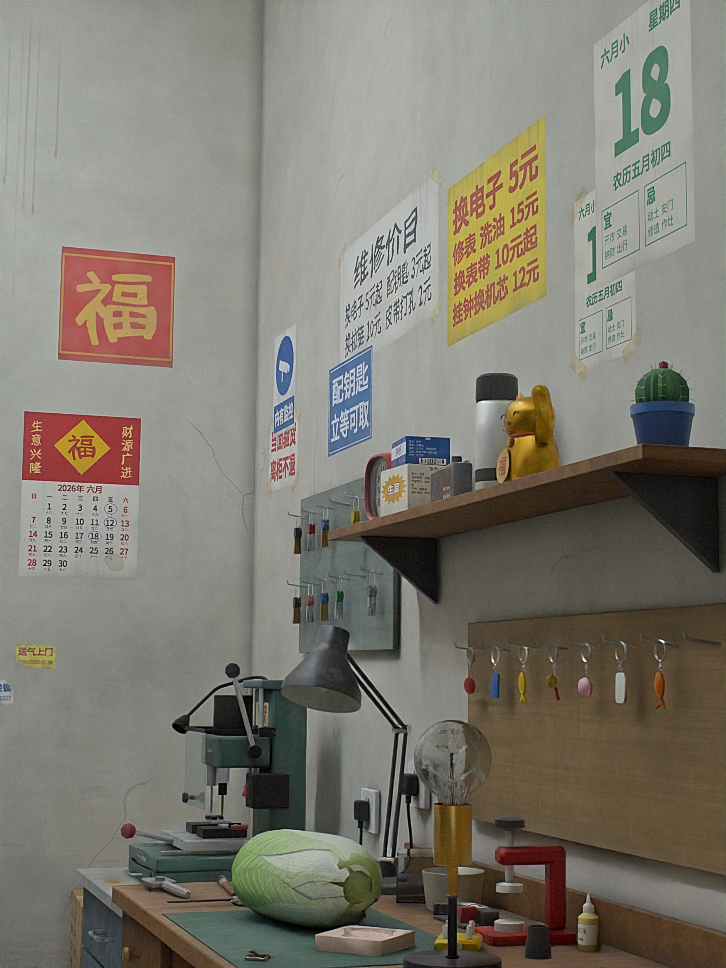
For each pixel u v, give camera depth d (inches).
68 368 158.24
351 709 102.46
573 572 92.34
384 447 125.23
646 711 82.00
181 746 157.53
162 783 156.48
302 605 142.35
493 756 100.35
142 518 158.94
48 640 154.45
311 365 145.72
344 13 141.34
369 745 125.12
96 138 161.98
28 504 155.24
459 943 81.38
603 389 89.86
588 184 92.95
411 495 104.36
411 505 104.28
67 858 152.60
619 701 82.63
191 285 163.49
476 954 74.59
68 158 160.76
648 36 86.55
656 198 84.83
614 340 88.83
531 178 100.54
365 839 124.92
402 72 125.55
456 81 114.17
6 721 152.23
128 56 164.14
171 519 159.91
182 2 166.81
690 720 77.79
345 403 135.08
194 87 166.13
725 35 79.04
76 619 155.58
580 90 94.58
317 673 99.14
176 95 165.37
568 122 95.96
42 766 152.84
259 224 166.70
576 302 93.68
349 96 138.67
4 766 151.67
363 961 78.90
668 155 83.80
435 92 118.19
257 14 169.47
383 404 125.97
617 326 88.57
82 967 133.37
